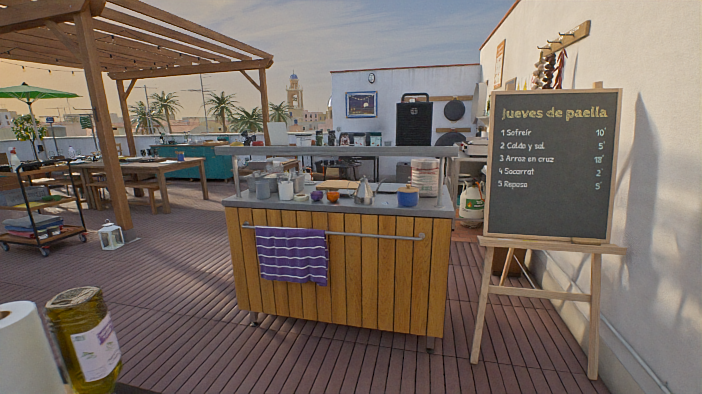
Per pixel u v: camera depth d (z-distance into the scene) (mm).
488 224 1592
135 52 5556
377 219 1566
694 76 1073
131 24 3836
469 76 5604
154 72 6846
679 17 1143
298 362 1713
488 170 1568
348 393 1508
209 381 1588
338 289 1730
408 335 1914
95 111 3127
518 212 1553
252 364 1702
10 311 553
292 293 1813
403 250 1576
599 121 1439
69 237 3699
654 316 1223
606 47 1642
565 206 1500
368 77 6030
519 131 1526
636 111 1389
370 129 6286
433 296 1603
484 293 1629
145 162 4833
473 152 3399
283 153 1586
